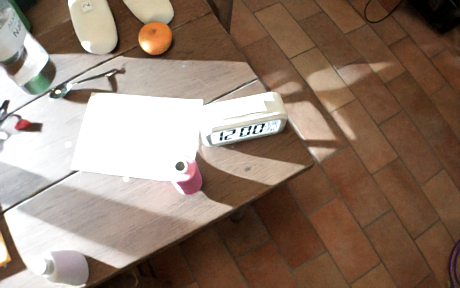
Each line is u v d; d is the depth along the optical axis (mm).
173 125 599
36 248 525
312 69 1513
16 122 599
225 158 579
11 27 471
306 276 1216
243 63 643
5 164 576
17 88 632
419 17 1631
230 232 1275
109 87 628
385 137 1404
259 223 1286
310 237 1265
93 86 629
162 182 566
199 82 629
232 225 1284
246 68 639
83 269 494
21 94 627
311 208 1303
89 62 648
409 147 1384
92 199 555
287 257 1241
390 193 1318
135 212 548
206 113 528
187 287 1205
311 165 577
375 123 1426
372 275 1210
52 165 576
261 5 1641
